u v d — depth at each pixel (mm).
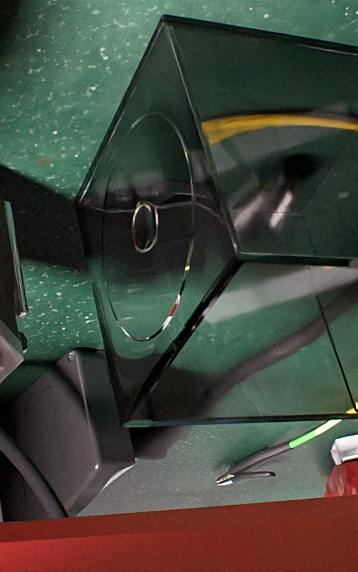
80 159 285
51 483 368
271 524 117
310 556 112
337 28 263
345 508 119
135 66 258
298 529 116
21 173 284
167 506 550
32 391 390
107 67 256
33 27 239
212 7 247
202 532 117
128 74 260
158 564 113
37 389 387
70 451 361
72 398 367
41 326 358
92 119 272
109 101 267
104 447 353
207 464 509
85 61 253
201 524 119
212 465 512
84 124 273
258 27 256
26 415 390
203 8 246
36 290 337
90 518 124
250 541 115
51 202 299
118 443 358
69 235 315
